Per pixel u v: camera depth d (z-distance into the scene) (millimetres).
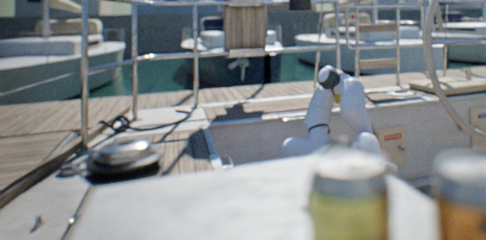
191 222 449
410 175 2244
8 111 5778
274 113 2074
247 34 2413
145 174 684
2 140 4266
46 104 6235
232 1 2363
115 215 471
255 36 2429
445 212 274
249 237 414
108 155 676
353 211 276
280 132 2007
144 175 681
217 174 591
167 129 1811
